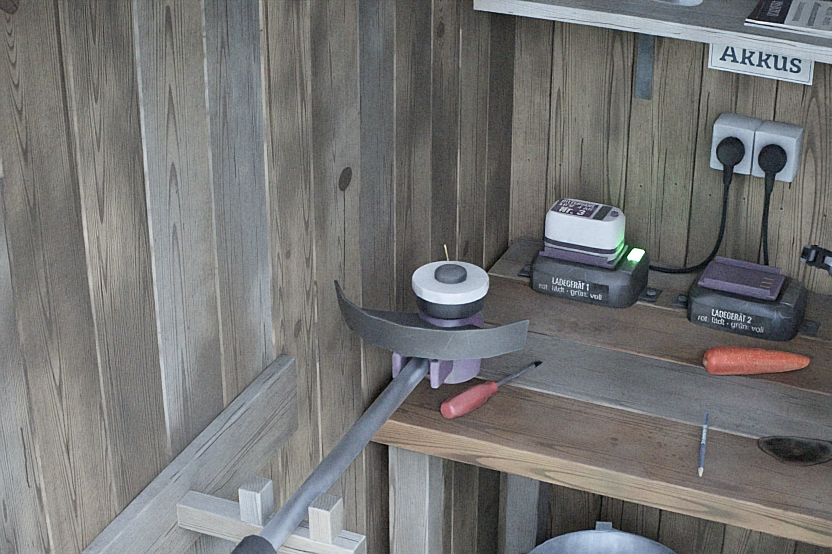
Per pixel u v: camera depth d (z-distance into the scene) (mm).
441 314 1880
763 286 2287
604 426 2064
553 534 2852
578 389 2144
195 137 1549
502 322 2304
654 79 2341
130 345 1522
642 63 2325
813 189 2330
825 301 2384
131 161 1446
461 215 2339
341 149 1886
